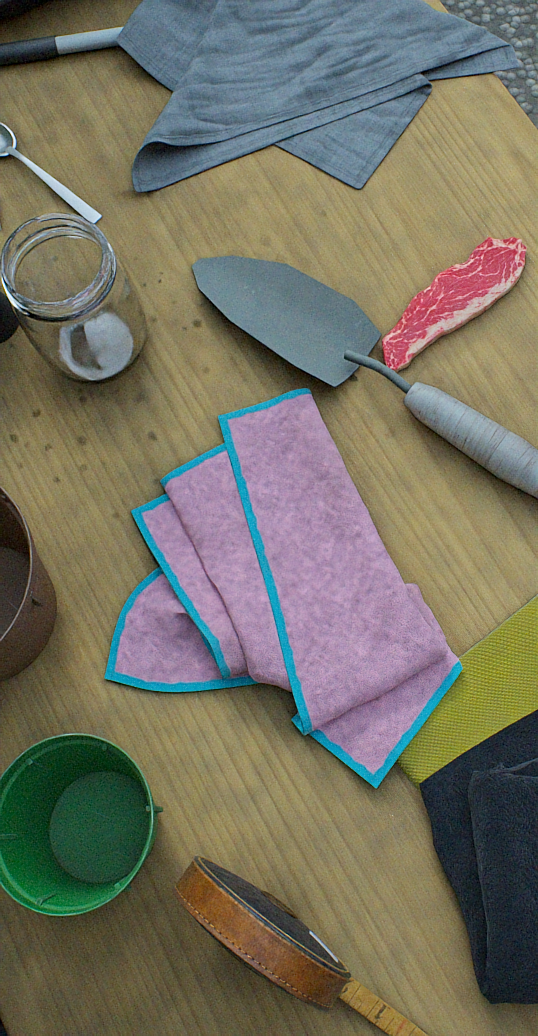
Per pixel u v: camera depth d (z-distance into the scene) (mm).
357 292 828
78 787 702
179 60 899
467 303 812
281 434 781
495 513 766
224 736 715
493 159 868
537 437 786
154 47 893
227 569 733
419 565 754
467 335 814
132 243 845
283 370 806
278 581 729
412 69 887
